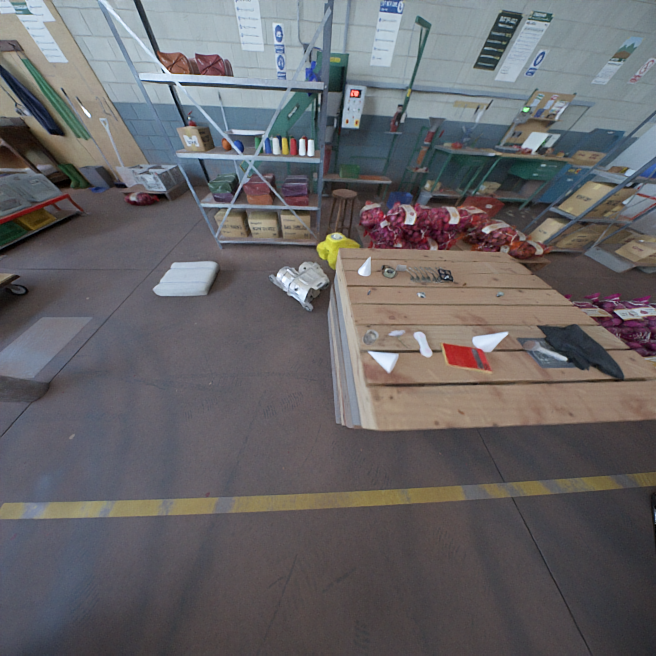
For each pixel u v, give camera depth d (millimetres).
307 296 1490
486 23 2229
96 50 2305
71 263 1882
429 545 749
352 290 744
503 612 649
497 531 782
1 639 563
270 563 701
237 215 1967
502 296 762
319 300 1673
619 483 902
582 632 625
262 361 1256
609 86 2678
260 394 1113
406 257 930
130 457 888
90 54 2329
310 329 1453
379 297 724
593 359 544
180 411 1032
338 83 2411
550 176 3151
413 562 718
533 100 2753
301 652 584
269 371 1211
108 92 2619
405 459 935
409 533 769
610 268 2297
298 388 1147
